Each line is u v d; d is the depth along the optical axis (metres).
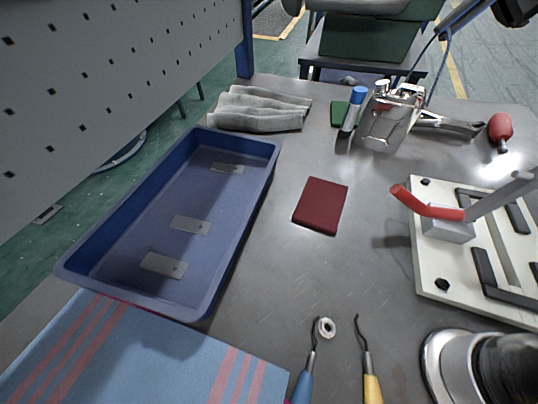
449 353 0.211
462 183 0.382
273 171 0.398
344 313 0.257
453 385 0.199
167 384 0.218
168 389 0.216
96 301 0.262
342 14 0.696
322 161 0.415
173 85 0.355
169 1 0.314
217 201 0.349
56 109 0.221
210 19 0.406
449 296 0.258
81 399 0.214
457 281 0.268
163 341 0.238
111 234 0.293
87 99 0.243
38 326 0.251
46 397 0.216
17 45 0.189
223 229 0.318
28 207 0.220
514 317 0.248
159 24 0.306
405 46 0.704
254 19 3.640
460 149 0.436
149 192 0.337
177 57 0.350
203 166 0.398
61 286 0.275
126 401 0.212
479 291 0.262
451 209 0.285
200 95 2.134
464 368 0.190
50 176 0.230
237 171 0.388
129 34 0.270
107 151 0.277
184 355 0.231
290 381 0.221
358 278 0.281
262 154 0.403
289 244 0.308
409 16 0.643
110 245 0.296
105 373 0.224
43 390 0.218
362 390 0.219
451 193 0.350
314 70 1.212
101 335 0.242
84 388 0.218
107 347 0.236
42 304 0.264
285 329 0.246
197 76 0.407
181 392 0.215
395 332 0.247
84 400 0.213
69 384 0.220
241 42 0.551
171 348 0.234
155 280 0.274
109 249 0.295
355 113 0.414
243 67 0.596
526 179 0.223
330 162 0.413
